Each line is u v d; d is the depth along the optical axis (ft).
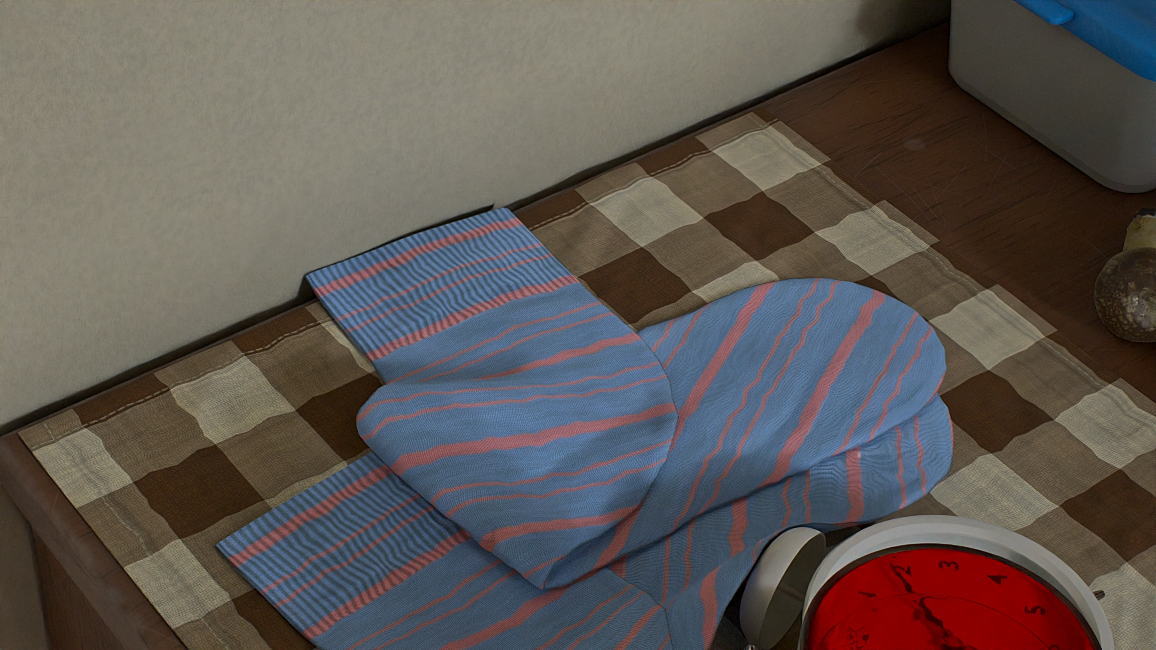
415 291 2.231
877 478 2.051
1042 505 2.059
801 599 1.873
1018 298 2.296
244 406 2.102
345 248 2.257
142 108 1.968
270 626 1.898
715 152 2.456
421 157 2.250
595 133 2.413
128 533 1.971
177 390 2.115
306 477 2.034
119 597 1.920
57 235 1.991
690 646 1.798
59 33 1.859
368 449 2.067
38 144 1.915
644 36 2.369
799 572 1.936
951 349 2.223
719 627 1.925
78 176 1.966
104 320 2.093
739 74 2.521
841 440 2.091
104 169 1.981
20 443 2.055
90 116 1.934
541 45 2.268
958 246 2.357
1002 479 2.082
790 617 1.930
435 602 1.914
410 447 1.993
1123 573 1.996
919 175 2.450
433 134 2.241
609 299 2.253
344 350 2.172
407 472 1.989
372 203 2.243
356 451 2.065
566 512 1.980
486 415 2.035
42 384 2.090
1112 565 2.001
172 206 2.063
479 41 2.204
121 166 1.992
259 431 2.077
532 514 1.963
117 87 1.935
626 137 2.453
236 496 2.012
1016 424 2.144
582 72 2.337
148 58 1.938
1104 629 1.788
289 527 1.974
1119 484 2.086
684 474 2.035
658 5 2.353
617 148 2.454
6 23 1.817
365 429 2.019
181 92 1.986
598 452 2.044
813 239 2.347
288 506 1.994
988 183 2.446
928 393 2.150
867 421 2.112
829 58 2.619
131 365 2.154
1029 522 2.038
